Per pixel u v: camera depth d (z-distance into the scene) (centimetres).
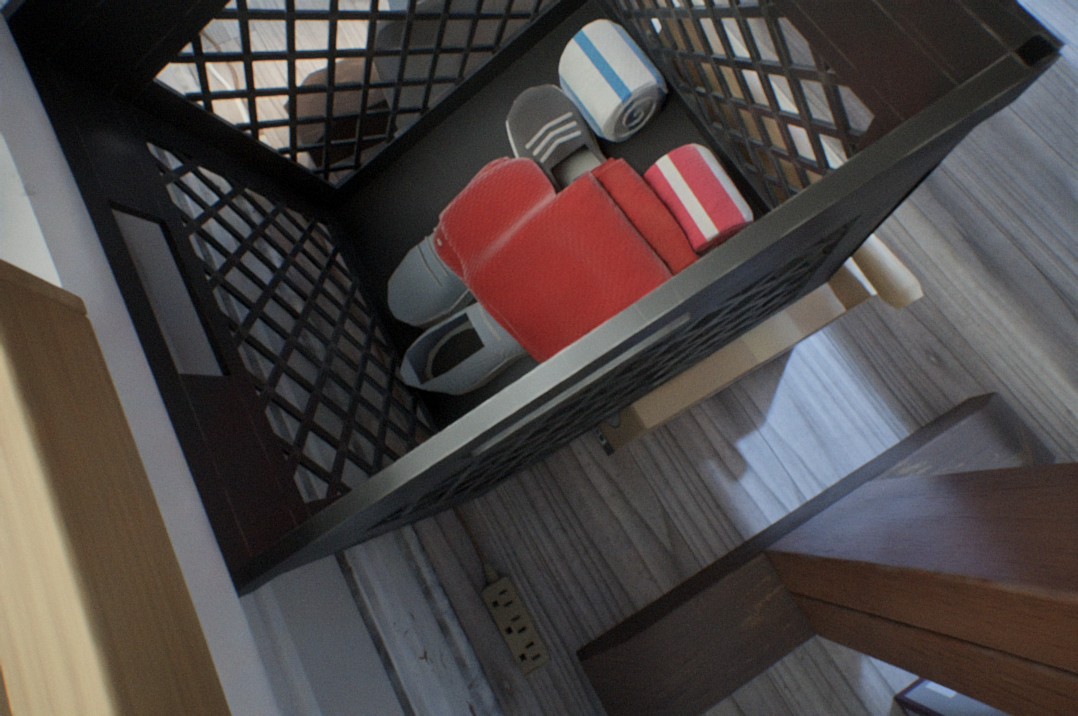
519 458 37.1
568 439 43.1
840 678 56.8
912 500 43.9
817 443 64.0
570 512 61.3
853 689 56.5
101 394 16.6
